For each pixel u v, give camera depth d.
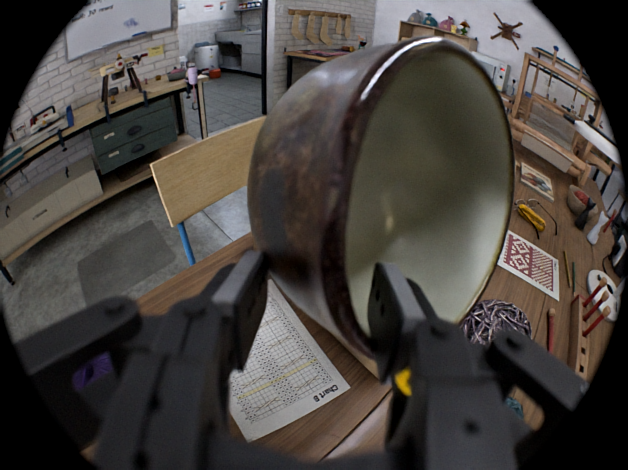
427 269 0.147
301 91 0.078
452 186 0.147
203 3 3.993
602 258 0.517
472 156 0.129
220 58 5.102
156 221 1.650
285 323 0.397
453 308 0.120
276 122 0.082
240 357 0.067
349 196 0.059
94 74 1.388
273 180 0.078
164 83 1.563
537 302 0.422
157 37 1.602
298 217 0.070
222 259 0.481
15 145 0.852
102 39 1.260
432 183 0.156
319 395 0.320
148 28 1.486
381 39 3.209
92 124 1.229
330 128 0.060
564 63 1.501
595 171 1.838
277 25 2.295
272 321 0.398
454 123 0.126
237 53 5.305
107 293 1.216
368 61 0.063
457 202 0.146
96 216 1.659
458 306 0.120
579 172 0.787
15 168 0.898
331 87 0.068
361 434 0.281
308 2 2.326
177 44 1.766
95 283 1.248
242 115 3.020
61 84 1.212
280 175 0.075
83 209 1.436
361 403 0.313
